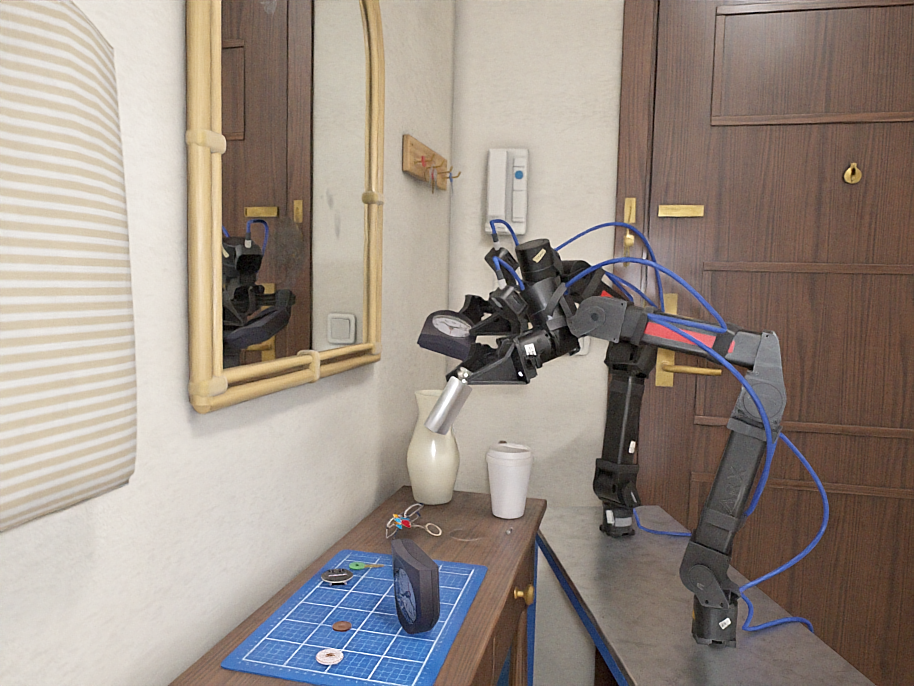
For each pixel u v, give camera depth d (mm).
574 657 1847
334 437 1171
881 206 1581
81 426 518
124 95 658
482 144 1792
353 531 1207
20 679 572
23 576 571
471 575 1031
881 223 1584
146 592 722
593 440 1786
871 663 1669
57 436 497
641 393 1404
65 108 499
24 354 467
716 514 971
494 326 1144
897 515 1628
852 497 1649
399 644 828
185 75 745
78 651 634
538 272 1198
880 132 1569
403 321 1494
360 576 1018
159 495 736
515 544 1165
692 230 1687
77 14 513
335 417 1171
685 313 1708
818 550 1678
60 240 495
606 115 1710
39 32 481
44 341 482
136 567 706
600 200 1731
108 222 539
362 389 1283
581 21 1705
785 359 1660
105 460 546
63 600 614
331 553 1107
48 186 486
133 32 665
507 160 1745
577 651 1844
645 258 1716
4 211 450
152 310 712
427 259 1644
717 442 1715
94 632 652
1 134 449
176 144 736
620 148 1695
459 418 1870
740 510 960
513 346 968
